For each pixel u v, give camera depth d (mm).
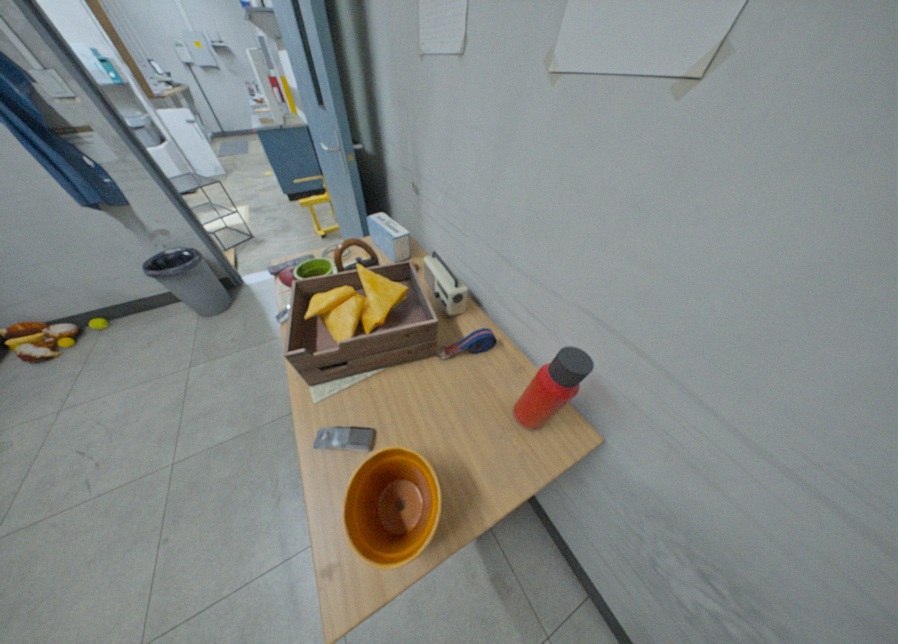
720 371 314
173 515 989
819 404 251
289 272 792
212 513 992
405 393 578
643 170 312
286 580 863
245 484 1060
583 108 346
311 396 574
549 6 339
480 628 787
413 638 774
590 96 334
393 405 558
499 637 774
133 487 1054
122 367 1468
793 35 197
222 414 1270
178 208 1505
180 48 4757
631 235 349
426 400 565
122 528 962
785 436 281
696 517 408
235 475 1083
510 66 420
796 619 332
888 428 220
